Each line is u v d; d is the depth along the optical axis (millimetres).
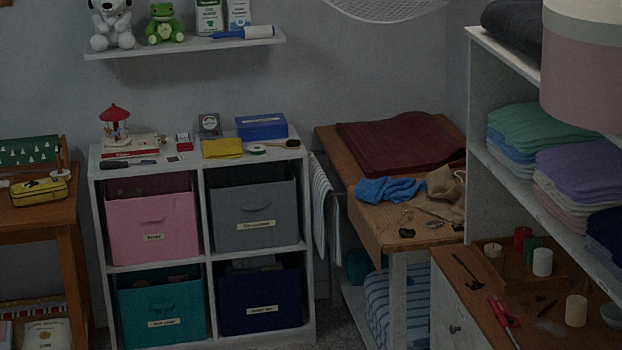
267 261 3902
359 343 3865
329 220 3682
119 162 3487
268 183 3598
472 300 2587
